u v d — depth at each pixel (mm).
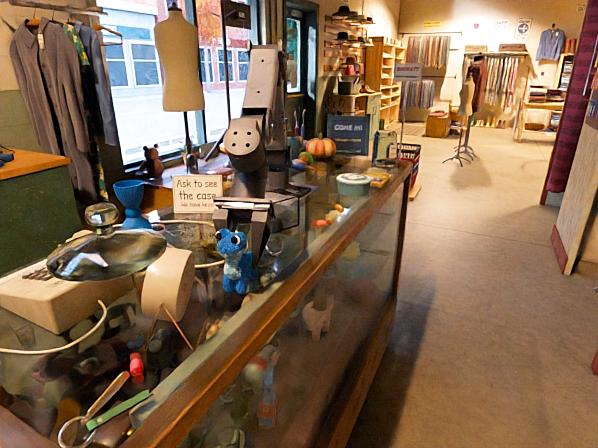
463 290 2373
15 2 1785
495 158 5980
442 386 1646
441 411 1523
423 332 1992
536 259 2763
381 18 8237
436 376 1701
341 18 6230
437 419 1487
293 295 645
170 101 2695
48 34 1845
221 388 481
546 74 8604
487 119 9308
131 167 3056
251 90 743
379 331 1545
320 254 786
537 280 2484
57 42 1857
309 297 1750
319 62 5752
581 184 2511
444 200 4021
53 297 506
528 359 1797
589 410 1513
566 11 8042
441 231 3246
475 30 8935
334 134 4412
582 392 1602
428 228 3307
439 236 3148
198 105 2811
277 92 901
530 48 8571
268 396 1135
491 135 8140
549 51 8350
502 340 1928
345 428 1241
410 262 2721
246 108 737
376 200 1214
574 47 8197
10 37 2051
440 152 6382
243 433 996
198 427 1032
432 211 3706
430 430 1441
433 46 9050
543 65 8570
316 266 738
